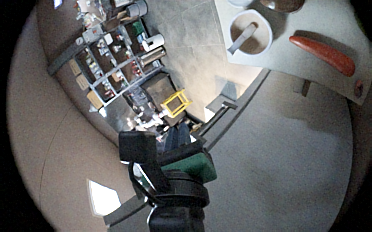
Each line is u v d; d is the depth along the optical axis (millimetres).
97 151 1919
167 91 3255
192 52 1822
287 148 275
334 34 58
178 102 3671
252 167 282
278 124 353
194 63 1988
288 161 243
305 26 105
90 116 2379
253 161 295
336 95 280
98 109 2401
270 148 303
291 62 178
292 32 136
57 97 1252
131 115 2987
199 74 2097
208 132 438
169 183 68
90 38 1539
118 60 2510
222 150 361
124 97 2975
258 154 305
